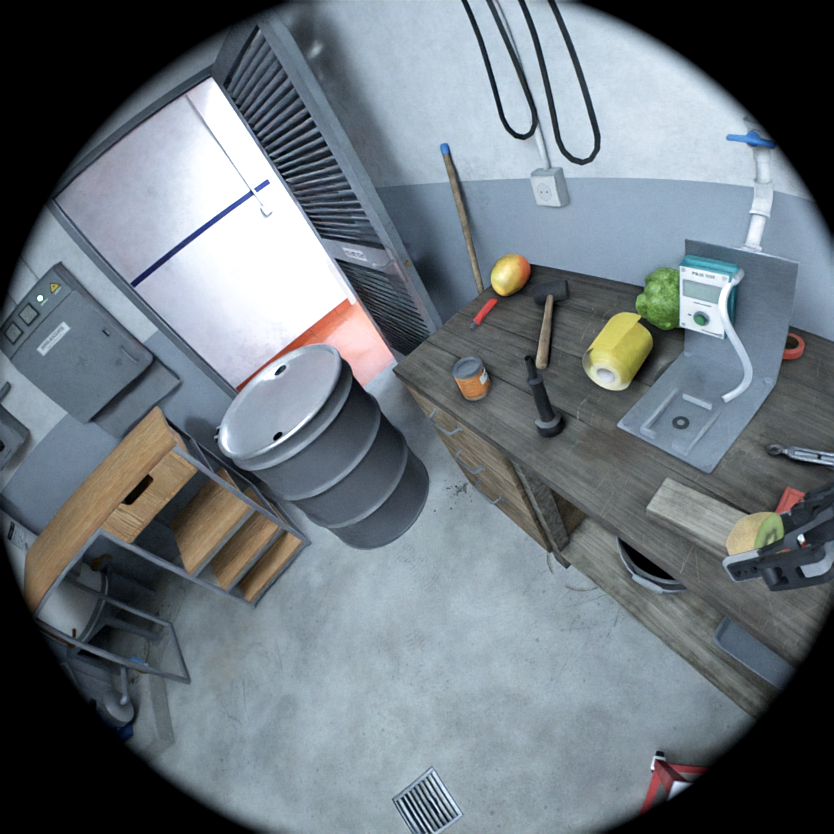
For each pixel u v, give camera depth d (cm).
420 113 119.5
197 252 308.1
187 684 188.2
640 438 74.7
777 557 23.9
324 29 117.8
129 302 186.0
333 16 108.9
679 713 105.0
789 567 22.6
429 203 156.3
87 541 138.5
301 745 146.1
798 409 63.2
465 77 95.2
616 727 110.4
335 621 178.7
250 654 185.4
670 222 82.4
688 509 58.4
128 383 196.2
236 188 302.8
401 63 107.6
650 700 111.2
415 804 117.6
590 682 122.3
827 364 65.0
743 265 58.4
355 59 120.7
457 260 172.2
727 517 54.9
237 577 191.2
